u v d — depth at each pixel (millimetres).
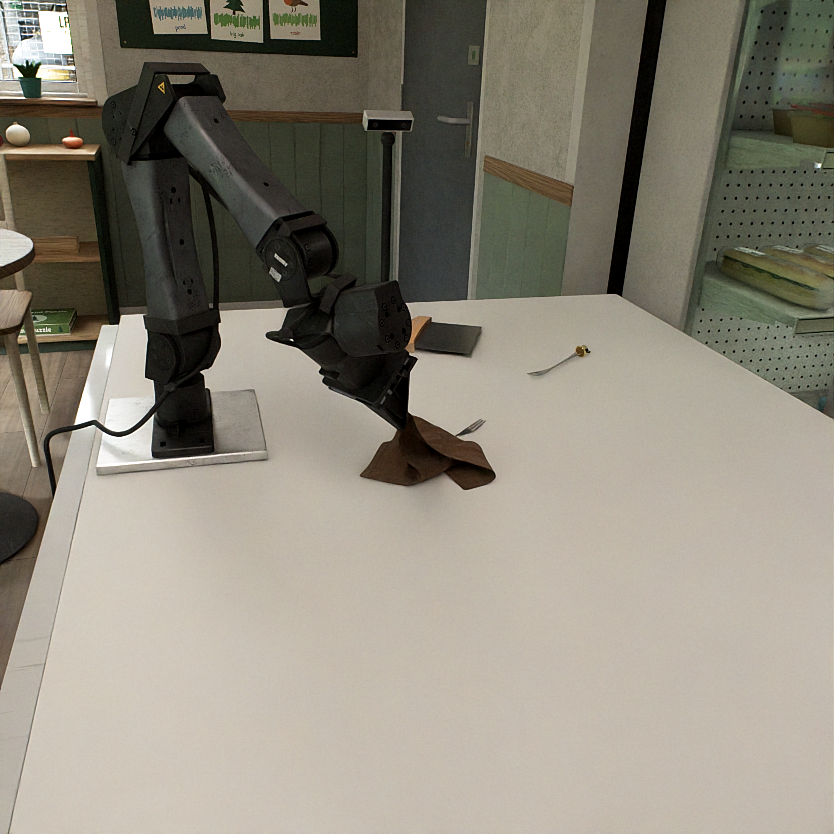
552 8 1761
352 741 594
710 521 903
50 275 3386
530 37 1879
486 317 1572
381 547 828
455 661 677
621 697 647
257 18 3222
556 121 1788
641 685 660
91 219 3341
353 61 3401
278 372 1261
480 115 2228
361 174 3607
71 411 2751
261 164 850
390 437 1065
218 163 819
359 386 896
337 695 636
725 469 1021
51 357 3205
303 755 581
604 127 1699
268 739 593
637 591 777
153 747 582
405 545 833
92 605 724
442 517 887
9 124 3124
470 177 2346
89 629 695
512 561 815
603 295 1755
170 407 1004
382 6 3127
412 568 797
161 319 947
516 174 2009
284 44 3291
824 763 594
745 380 1314
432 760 581
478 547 836
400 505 906
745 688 662
